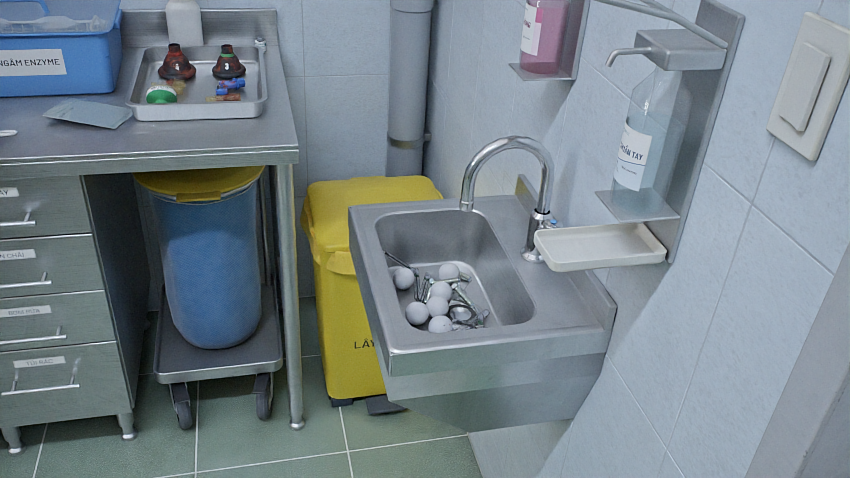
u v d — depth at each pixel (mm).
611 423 1209
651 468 1092
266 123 1635
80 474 1911
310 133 2254
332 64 2151
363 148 2322
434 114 2195
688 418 984
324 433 2072
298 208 2387
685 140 924
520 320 1282
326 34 2099
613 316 1162
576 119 1249
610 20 1108
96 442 2000
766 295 813
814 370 736
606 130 1148
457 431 2106
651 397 1076
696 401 963
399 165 2239
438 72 2113
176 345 2092
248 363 2048
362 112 2254
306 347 2365
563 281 1280
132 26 1953
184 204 1786
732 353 881
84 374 1793
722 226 880
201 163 1530
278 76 1872
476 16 1734
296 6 2038
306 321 2472
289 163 1575
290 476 1943
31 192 1514
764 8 781
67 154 1462
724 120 862
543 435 1517
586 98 1206
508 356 1158
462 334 1147
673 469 1031
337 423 2105
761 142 802
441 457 2024
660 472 1067
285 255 1750
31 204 1528
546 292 1251
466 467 2001
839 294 697
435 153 2220
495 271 1397
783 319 790
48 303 1664
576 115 1248
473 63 1785
